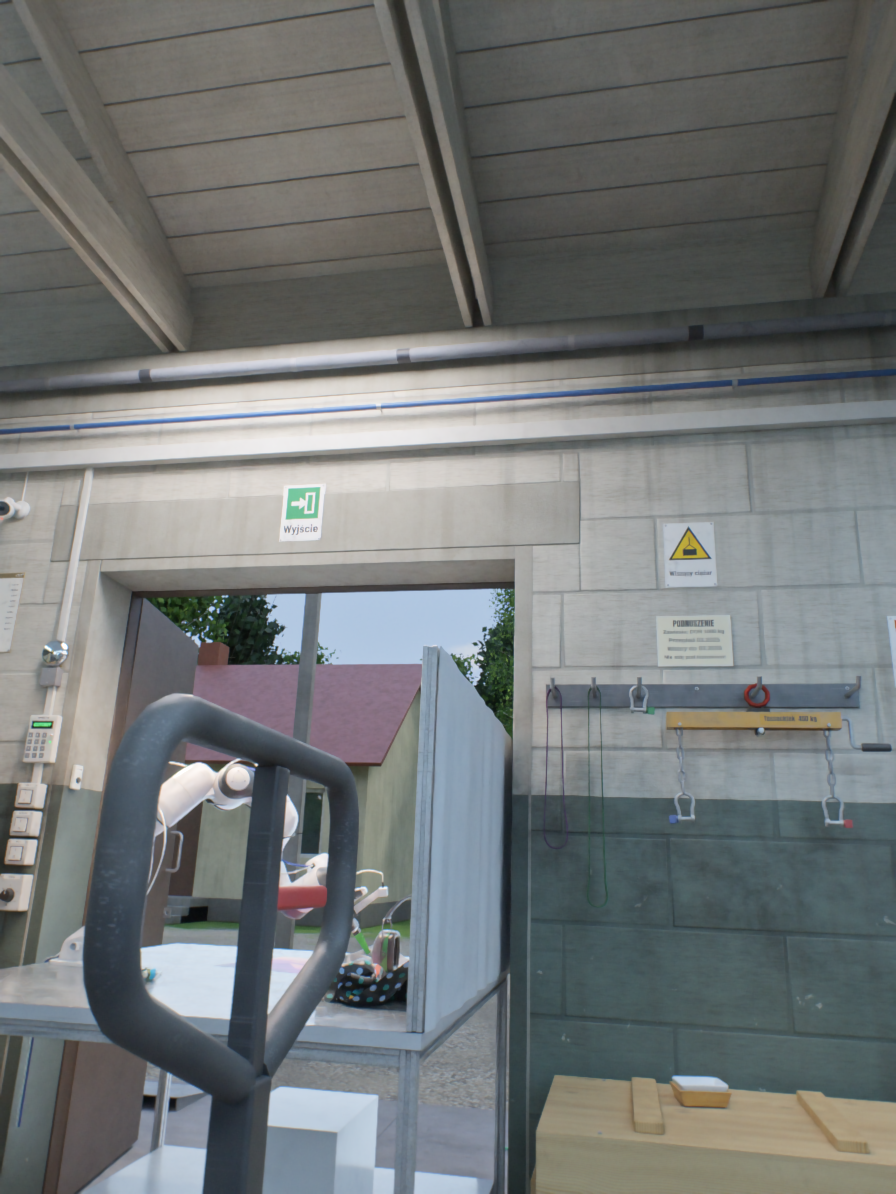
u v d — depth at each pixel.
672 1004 2.378
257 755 0.603
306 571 3.052
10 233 3.349
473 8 2.568
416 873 1.629
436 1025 1.669
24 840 2.836
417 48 2.092
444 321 3.205
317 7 2.604
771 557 2.693
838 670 2.555
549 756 2.642
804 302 2.927
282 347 3.282
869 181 2.522
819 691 2.540
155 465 3.238
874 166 2.473
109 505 3.218
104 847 0.443
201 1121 3.958
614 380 2.979
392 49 2.097
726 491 2.784
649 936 2.440
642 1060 2.353
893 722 2.485
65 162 2.636
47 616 3.130
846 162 2.500
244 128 2.927
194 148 3.001
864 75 2.471
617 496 2.850
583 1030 2.402
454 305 3.217
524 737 2.672
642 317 3.027
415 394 3.112
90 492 3.255
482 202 3.075
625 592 2.750
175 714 0.488
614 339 2.947
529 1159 2.334
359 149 2.951
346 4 2.590
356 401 3.153
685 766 2.558
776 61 2.611
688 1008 2.368
